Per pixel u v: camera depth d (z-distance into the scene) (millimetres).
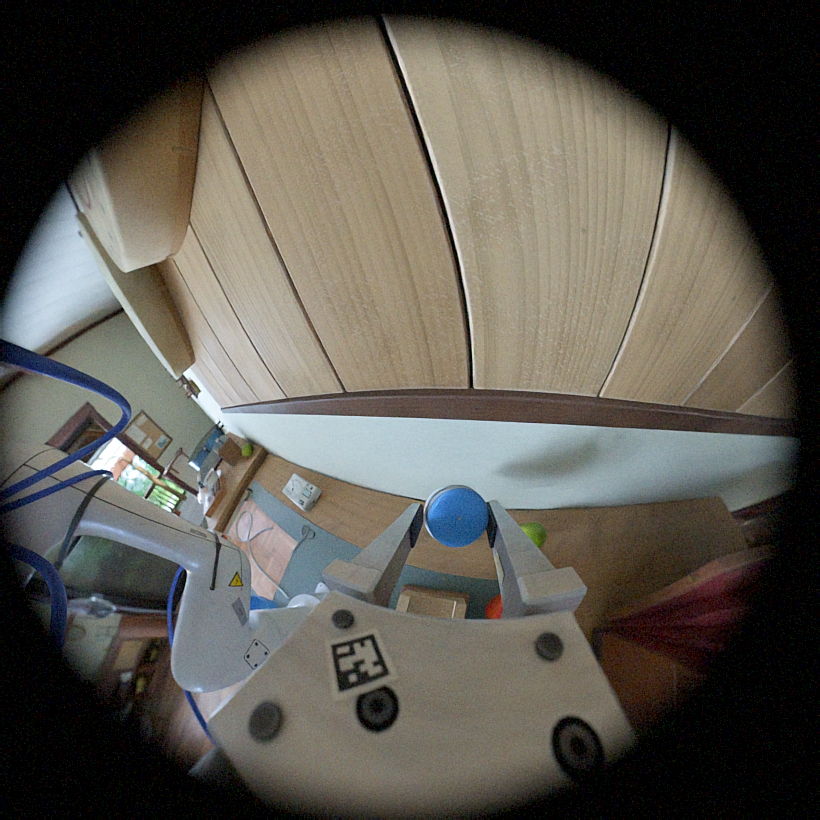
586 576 102
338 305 84
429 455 208
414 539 88
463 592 183
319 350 116
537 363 70
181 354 164
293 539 337
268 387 183
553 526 201
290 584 243
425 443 191
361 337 98
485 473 200
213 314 107
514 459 161
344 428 226
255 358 146
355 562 55
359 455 275
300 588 236
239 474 545
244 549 319
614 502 141
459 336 79
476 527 78
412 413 124
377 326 90
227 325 116
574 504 192
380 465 278
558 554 160
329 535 335
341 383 139
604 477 117
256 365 156
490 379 91
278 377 159
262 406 216
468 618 146
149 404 639
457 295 63
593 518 161
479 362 86
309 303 86
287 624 95
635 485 92
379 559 58
